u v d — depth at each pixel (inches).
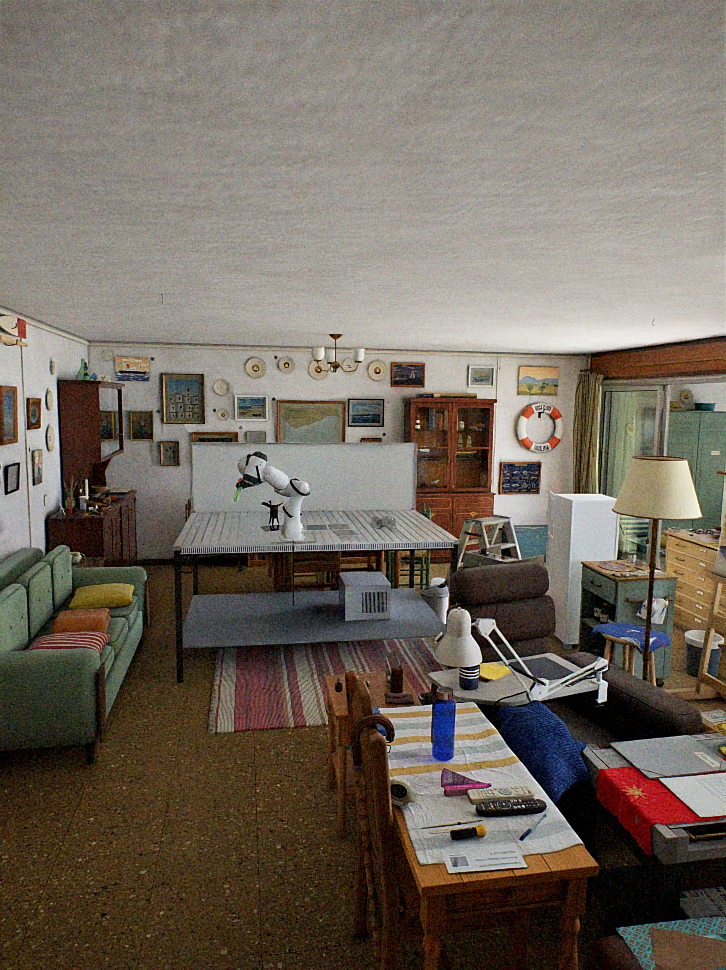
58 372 236.30
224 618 197.31
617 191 75.82
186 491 296.03
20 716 128.65
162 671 180.99
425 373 309.07
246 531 191.36
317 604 212.14
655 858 79.03
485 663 116.64
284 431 300.18
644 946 71.53
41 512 214.82
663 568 303.32
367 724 74.59
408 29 43.47
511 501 324.43
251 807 121.06
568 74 49.11
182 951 89.28
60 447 238.02
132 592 188.05
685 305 160.86
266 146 63.82
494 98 53.14
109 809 119.91
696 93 51.82
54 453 230.33
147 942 90.68
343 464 225.21
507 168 68.90
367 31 43.77
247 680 175.46
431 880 64.00
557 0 40.14
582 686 108.56
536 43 44.95
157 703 161.92
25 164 69.65
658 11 41.12
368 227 92.94
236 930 92.94
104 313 191.00
